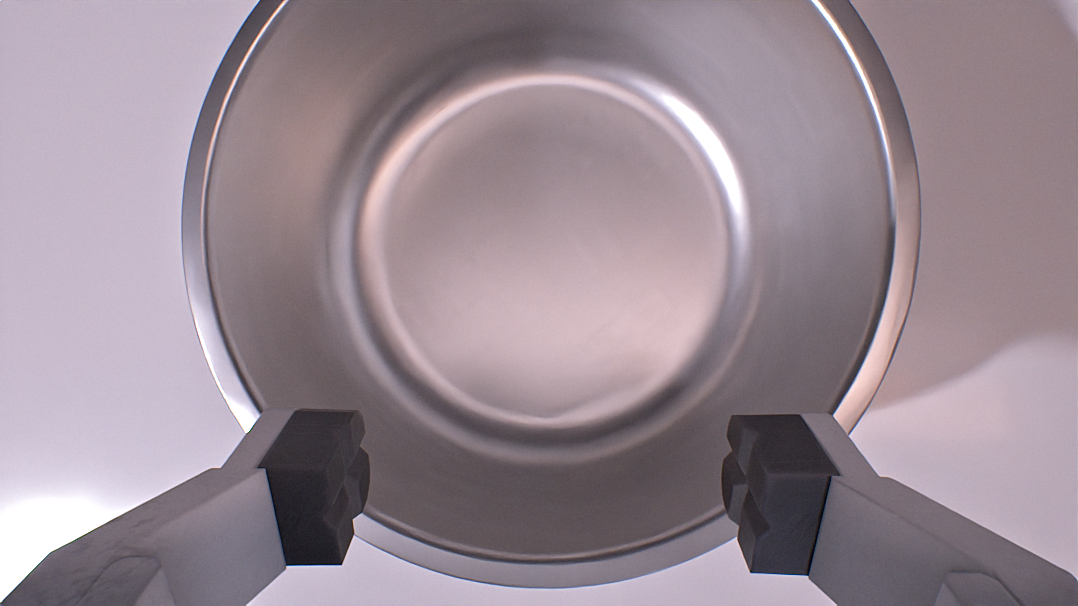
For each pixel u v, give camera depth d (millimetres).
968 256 204
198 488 80
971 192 205
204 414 222
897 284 131
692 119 200
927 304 205
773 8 147
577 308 203
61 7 235
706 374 195
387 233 209
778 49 155
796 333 162
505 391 203
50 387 227
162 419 223
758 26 155
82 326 227
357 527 138
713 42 172
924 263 205
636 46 194
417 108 207
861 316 136
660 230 202
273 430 92
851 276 144
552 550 138
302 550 90
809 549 87
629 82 203
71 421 225
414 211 209
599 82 205
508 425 202
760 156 186
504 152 208
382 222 209
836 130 148
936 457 202
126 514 75
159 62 231
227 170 150
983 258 204
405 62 191
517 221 206
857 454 85
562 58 204
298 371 163
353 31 167
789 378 155
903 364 204
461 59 202
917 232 132
